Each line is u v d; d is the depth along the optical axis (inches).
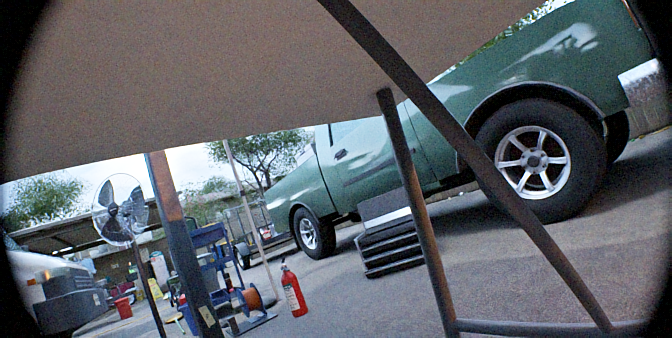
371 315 58.08
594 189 59.72
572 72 57.67
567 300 35.15
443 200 241.06
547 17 58.66
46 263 101.75
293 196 171.39
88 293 123.15
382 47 7.39
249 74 11.06
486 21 13.68
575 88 58.05
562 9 55.89
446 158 87.71
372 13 10.11
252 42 9.30
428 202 255.14
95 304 129.71
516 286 45.62
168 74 9.14
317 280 112.23
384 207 101.43
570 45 56.50
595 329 11.20
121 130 11.13
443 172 90.22
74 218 267.22
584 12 52.69
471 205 153.95
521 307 38.77
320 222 159.68
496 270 55.74
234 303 103.06
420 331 44.06
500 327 15.02
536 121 66.37
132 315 214.41
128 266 413.71
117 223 60.90
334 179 135.07
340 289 86.80
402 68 7.55
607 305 29.86
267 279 165.74
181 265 21.28
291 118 17.14
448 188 111.17
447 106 83.23
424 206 17.88
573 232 57.07
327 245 160.52
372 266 90.99
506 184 8.56
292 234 186.44
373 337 48.05
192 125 13.29
